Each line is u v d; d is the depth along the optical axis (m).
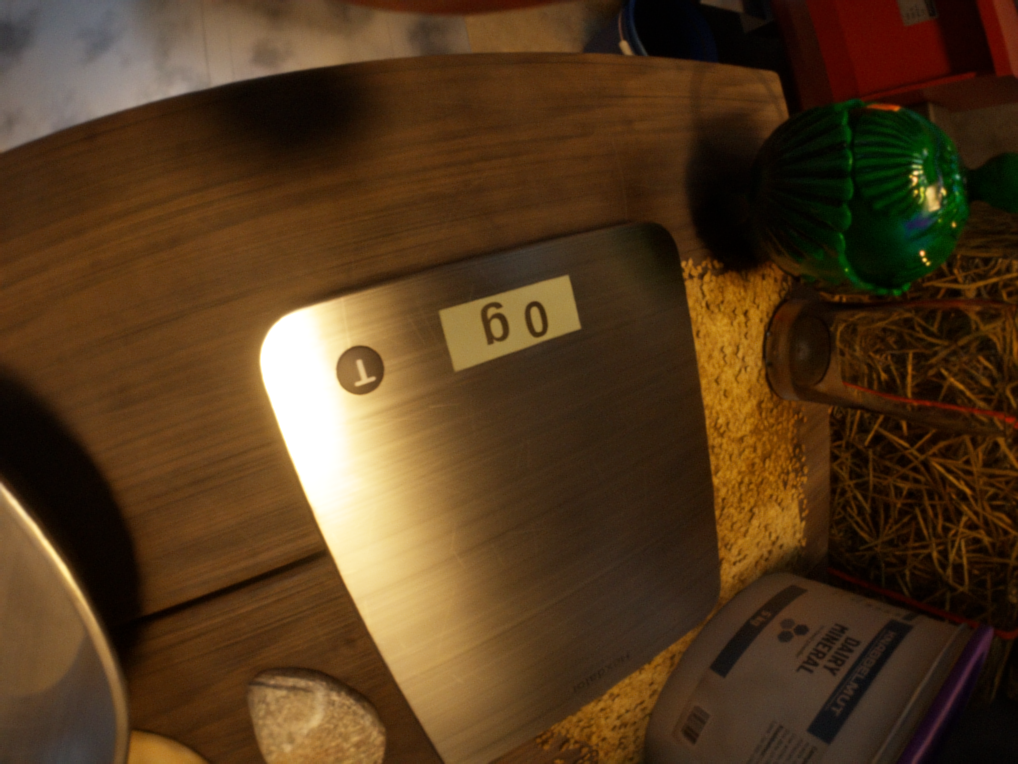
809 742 0.202
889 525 0.374
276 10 0.264
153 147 0.143
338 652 0.193
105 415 0.143
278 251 0.171
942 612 0.328
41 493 0.130
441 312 0.186
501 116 0.210
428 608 0.193
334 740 0.169
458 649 0.202
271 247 0.170
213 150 0.155
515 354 0.203
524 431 0.208
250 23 0.257
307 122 0.171
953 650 0.200
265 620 0.177
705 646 0.298
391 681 0.206
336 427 0.171
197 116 0.150
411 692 0.192
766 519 0.334
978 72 0.430
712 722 0.254
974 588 0.303
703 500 0.269
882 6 0.512
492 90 0.206
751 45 1.171
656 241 0.235
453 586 0.198
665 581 0.262
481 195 0.209
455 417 0.193
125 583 0.147
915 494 0.348
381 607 0.183
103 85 0.216
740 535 0.319
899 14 0.497
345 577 0.176
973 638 0.196
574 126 0.228
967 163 0.807
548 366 0.211
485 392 0.198
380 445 0.179
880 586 0.400
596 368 0.224
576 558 0.228
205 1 0.239
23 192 0.119
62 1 0.188
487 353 0.197
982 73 0.426
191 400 0.160
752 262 0.299
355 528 0.177
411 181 0.194
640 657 0.260
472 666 0.206
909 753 0.157
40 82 0.193
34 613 0.123
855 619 0.259
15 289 0.122
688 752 0.259
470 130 0.204
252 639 0.174
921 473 0.338
